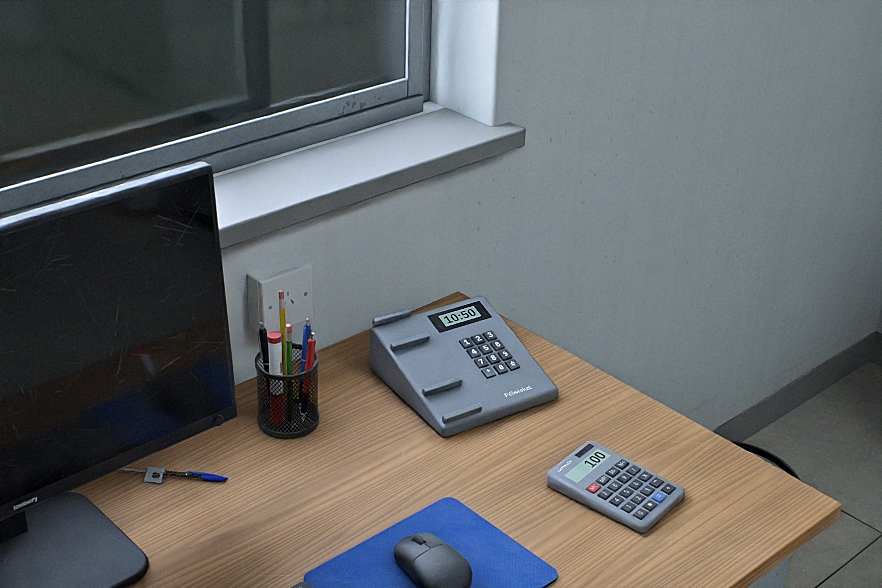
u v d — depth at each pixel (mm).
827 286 2980
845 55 2621
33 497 1349
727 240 2583
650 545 1499
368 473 1602
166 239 1359
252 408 1719
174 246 1368
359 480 1589
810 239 2830
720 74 2334
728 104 2391
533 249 2152
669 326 2557
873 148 2869
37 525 1477
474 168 1970
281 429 1654
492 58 1915
